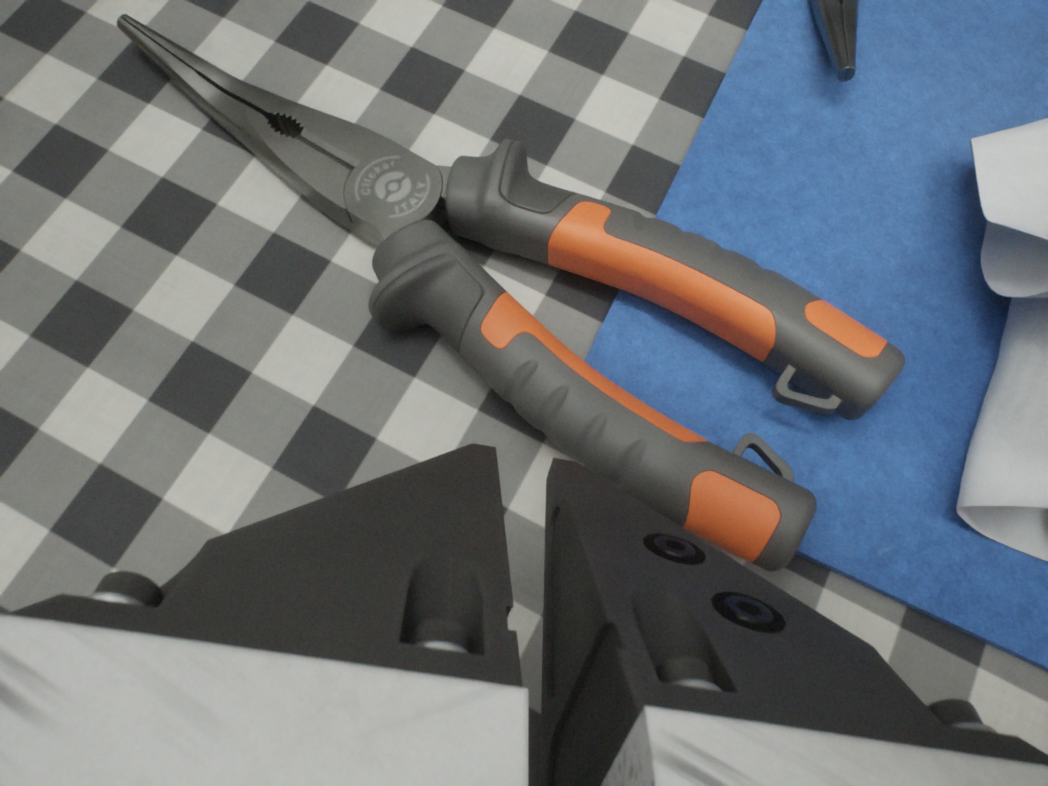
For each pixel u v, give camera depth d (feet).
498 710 0.189
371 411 0.631
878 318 0.657
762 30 0.764
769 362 0.595
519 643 0.571
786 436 0.619
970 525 0.584
